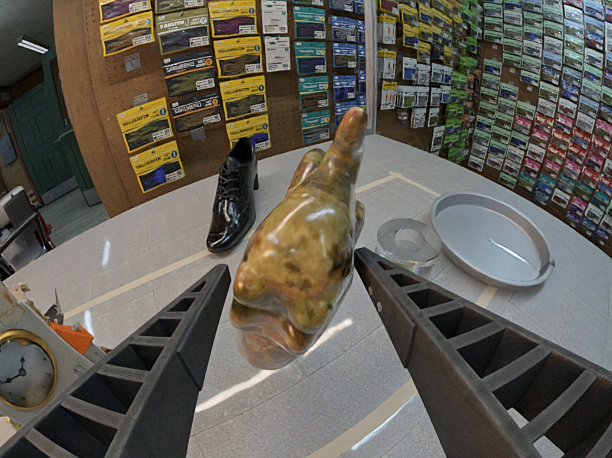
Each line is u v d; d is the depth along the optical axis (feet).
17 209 1.577
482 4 3.751
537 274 0.890
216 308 0.242
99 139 1.961
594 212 3.405
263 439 0.539
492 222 1.268
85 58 1.371
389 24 2.872
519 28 3.218
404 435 0.509
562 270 0.865
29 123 5.989
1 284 0.239
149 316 0.905
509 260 1.001
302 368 0.736
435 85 4.682
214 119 2.397
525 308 0.764
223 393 0.661
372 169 1.921
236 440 0.531
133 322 0.872
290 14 2.336
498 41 4.036
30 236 1.931
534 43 3.074
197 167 2.838
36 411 0.235
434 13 3.159
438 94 4.455
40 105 6.046
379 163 2.019
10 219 1.485
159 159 2.258
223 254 1.215
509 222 1.258
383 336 0.806
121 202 2.481
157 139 2.154
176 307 0.210
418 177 1.785
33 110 5.839
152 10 1.478
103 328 0.827
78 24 1.070
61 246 1.368
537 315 0.716
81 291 0.999
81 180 6.570
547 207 5.102
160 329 0.183
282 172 1.960
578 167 3.537
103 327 0.831
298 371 0.727
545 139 4.307
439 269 1.030
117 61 1.597
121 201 2.476
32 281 1.031
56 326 0.443
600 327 0.505
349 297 0.962
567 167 3.870
